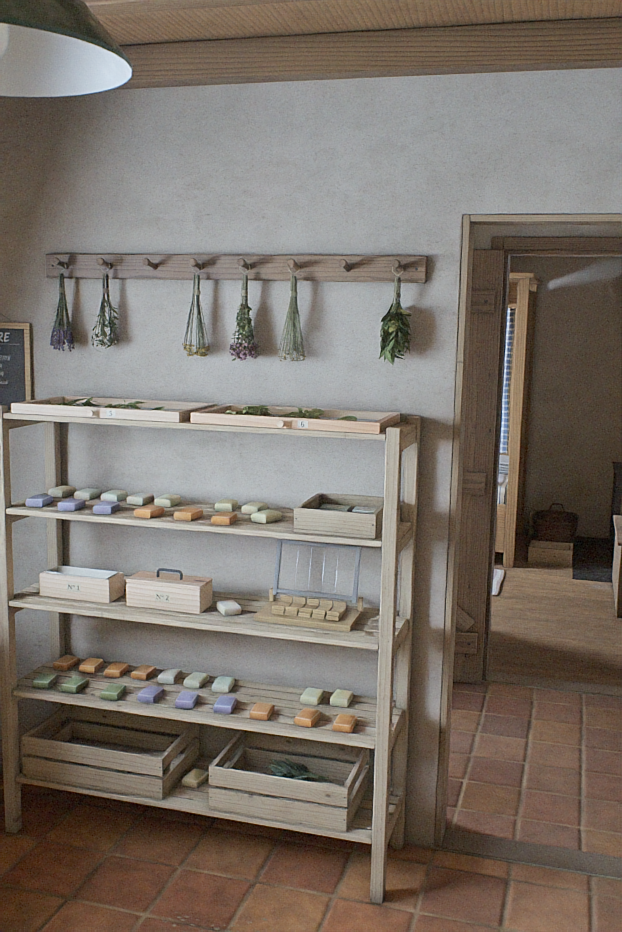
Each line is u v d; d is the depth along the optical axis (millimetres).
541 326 7356
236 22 2378
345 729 2771
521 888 2868
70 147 3067
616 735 3941
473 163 2734
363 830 2807
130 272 3050
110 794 2984
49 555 3256
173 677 3108
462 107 2719
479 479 4277
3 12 798
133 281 3078
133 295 3085
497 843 3105
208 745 3257
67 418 2826
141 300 3080
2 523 2936
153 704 2957
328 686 3102
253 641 3149
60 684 3088
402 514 2896
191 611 2908
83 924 2653
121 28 2448
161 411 2755
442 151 2753
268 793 2846
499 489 6566
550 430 7454
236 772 2865
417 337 2853
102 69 1013
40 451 3265
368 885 2869
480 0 2168
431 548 2938
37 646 3387
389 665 2659
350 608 2930
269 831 3156
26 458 3284
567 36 2292
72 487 3166
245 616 2889
